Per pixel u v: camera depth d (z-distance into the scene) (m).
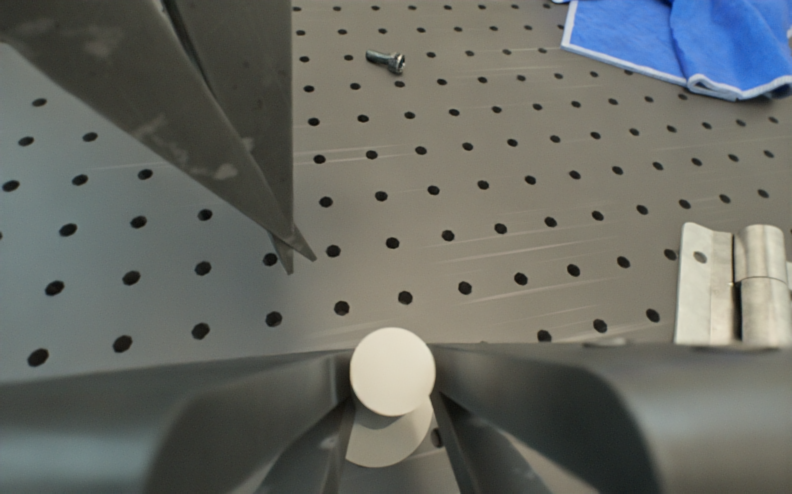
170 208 0.157
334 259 0.153
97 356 0.126
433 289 0.151
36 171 0.159
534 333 0.146
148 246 0.148
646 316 0.162
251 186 0.074
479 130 0.199
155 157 0.169
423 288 0.151
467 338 0.143
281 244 0.084
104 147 0.169
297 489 0.060
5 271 0.137
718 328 0.152
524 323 0.148
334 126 0.190
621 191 0.188
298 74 0.206
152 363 0.127
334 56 0.217
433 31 0.240
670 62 0.246
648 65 0.242
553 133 0.204
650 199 0.188
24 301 0.132
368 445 0.108
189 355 0.129
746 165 0.208
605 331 0.152
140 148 0.171
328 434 0.071
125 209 0.155
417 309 0.146
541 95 0.219
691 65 0.233
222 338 0.133
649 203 0.186
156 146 0.062
